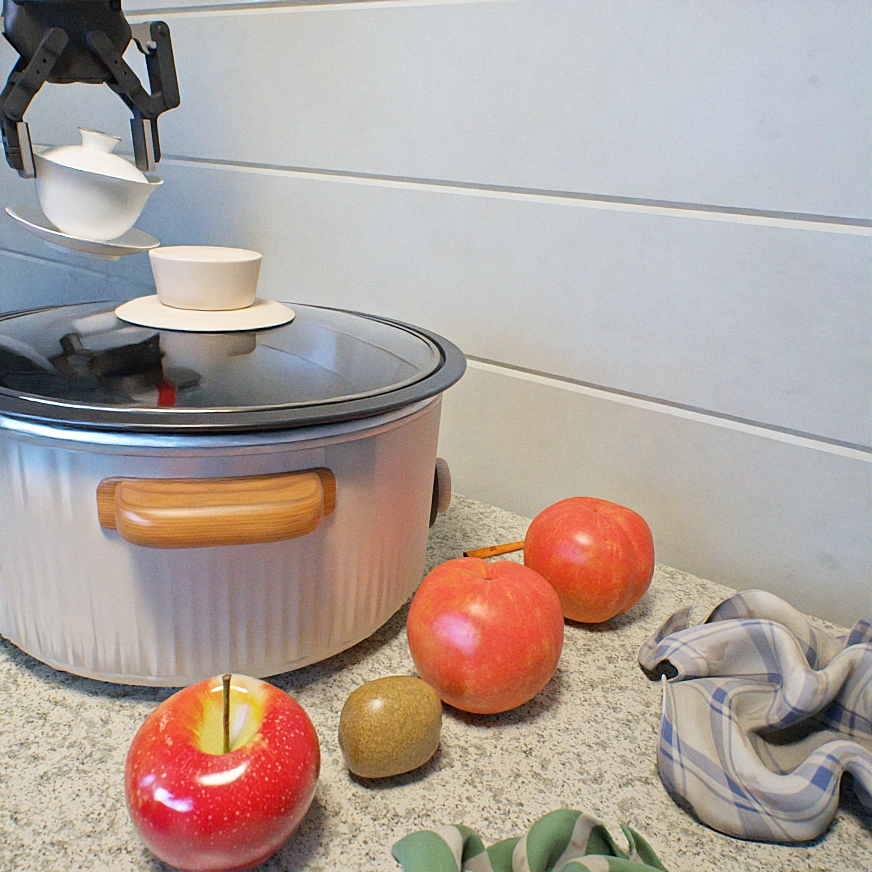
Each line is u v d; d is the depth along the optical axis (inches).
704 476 24.04
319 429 15.62
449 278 27.78
